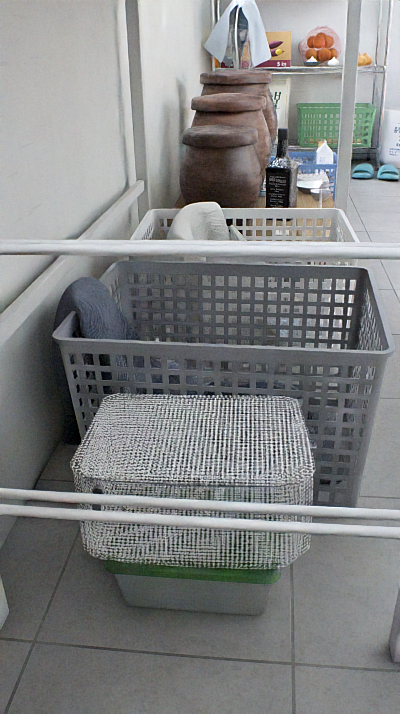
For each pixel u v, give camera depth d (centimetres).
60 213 106.4
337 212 143.7
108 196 137.0
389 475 98.4
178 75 228.1
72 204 112.6
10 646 71.3
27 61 89.6
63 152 106.7
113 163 140.2
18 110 87.2
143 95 143.6
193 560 69.0
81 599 77.5
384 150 336.5
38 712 63.9
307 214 145.1
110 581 80.1
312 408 83.0
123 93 147.0
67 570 81.9
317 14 333.6
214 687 66.2
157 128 190.9
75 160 113.4
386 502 92.6
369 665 68.0
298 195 223.7
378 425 111.3
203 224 145.4
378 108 351.4
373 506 91.9
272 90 337.1
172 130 218.8
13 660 69.6
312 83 349.6
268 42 313.0
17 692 66.0
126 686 66.5
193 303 119.8
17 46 85.8
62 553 84.8
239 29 273.3
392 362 132.9
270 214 145.8
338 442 85.2
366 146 328.9
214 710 63.8
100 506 64.2
